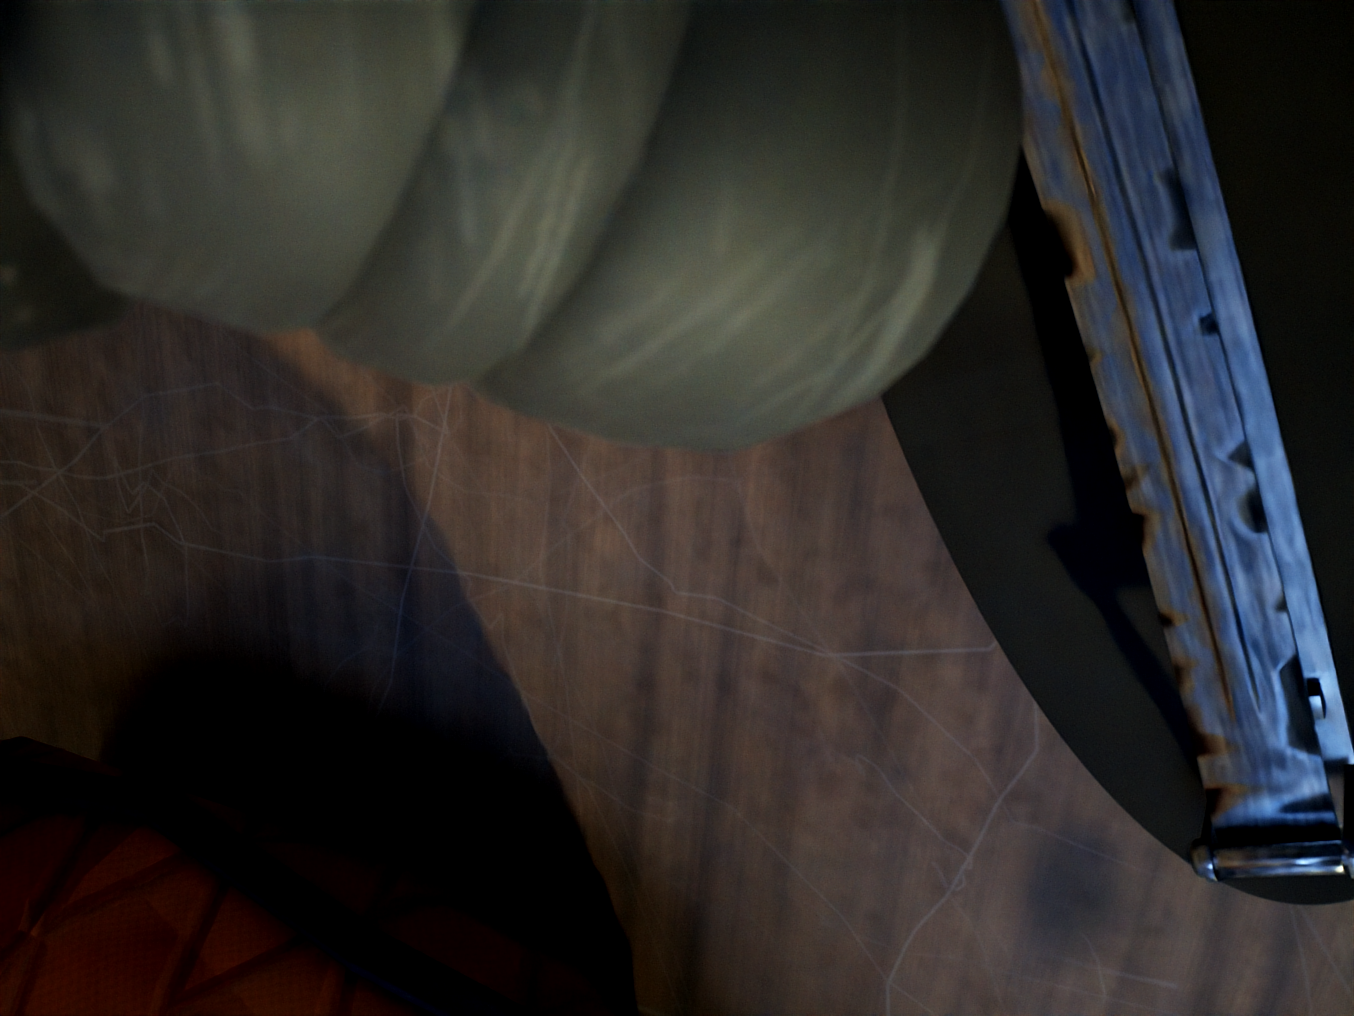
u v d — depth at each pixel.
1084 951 0.104
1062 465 0.085
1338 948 0.094
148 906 0.105
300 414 0.119
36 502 0.140
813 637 0.104
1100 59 0.064
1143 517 0.075
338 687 0.130
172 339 0.122
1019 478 0.087
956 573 0.096
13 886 0.108
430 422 0.112
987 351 0.084
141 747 0.148
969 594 0.096
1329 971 0.095
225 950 0.101
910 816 0.106
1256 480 0.072
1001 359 0.084
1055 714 0.092
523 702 0.120
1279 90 0.070
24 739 0.132
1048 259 0.079
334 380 0.115
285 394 0.118
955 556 0.091
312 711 0.133
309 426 0.119
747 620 0.106
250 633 0.133
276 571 0.128
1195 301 0.069
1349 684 0.082
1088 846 0.100
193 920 0.104
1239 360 0.077
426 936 0.105
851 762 0.107
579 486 0.108
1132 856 0.099
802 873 0.113
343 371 0.115
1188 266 0.068
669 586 0.108
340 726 0.132
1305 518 0.080
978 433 0.087
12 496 0.141
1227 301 0.076
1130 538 0.085
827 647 0.103
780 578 0.103
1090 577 0.087
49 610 0.146
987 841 0.104
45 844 0.113
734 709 0.110
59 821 0.115
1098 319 0.071
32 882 0.108
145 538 0.134
